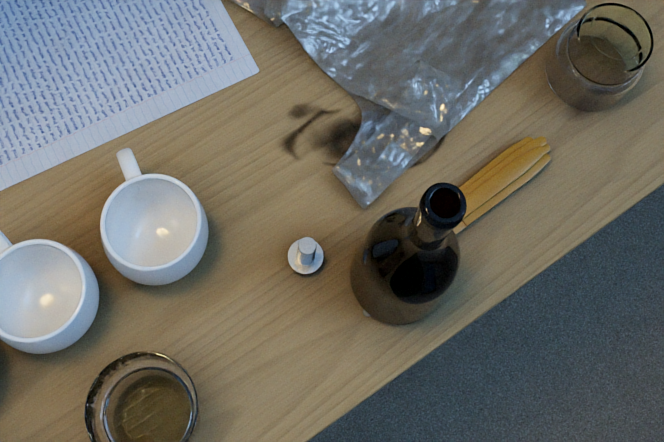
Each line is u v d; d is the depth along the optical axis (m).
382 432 1.648
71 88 0.910
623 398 1.697
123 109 0.906
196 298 0.844
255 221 0.874
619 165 0.920
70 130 0.894
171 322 0.835
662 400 1.701
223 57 0.933
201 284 0.849
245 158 0.896
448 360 1.701
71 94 0.908
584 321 1.744
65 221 0.862
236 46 0.939
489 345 1.716
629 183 0.913
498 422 1.667
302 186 0.890
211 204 0.878
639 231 1.817
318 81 0.931
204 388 0.816
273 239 0.869
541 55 0.959
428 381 1.685
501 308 1.743
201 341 0.831
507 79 0.946
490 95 0.938
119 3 0.948
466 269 0.871
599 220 0.897
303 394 0.820
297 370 0.827
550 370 1.707
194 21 0.946
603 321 1.747
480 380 1.692
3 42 0.923
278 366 0.827
